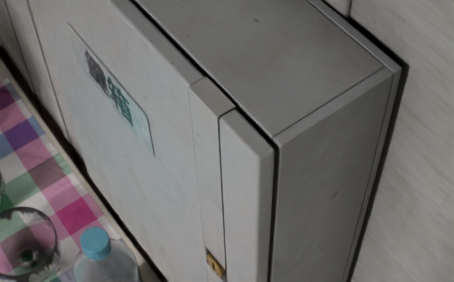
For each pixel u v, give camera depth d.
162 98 0.363
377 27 0.338
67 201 1.157
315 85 0.321
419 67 0.326
